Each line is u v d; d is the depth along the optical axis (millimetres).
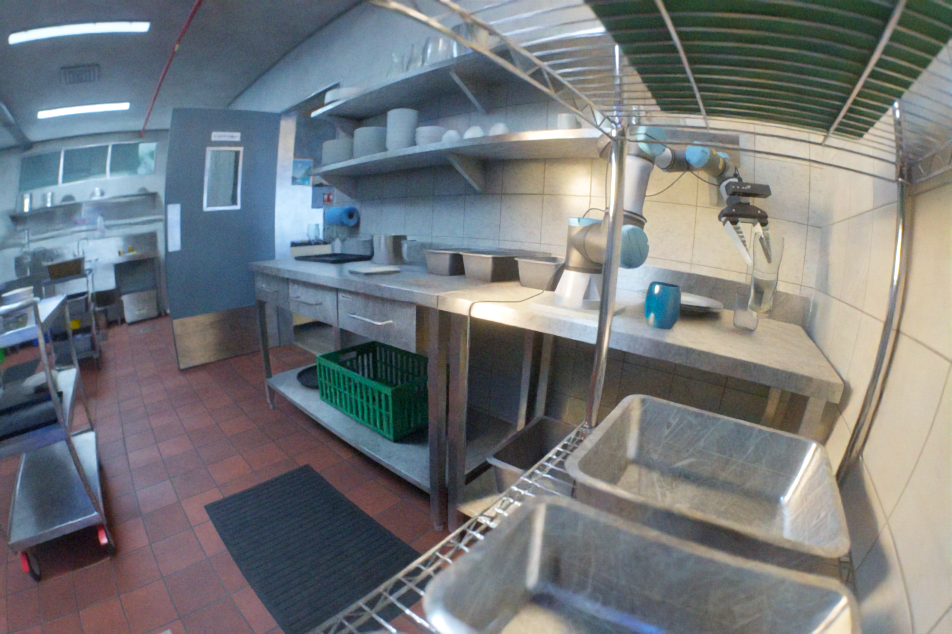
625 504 347
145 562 829
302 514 1297
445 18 1528
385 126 1912
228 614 780
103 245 3350
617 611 291
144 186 3677
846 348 570
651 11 211
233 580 912
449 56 1572
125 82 1915
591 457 424
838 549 214
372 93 1551
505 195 1575
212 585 862
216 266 2534
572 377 1565
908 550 177
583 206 1388
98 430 1451
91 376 2061
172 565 871
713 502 449
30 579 438
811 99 259
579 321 809
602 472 468
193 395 2098
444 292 1059
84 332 2276
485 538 279
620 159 541
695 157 768
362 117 1955
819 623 174
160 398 1976
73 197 2639
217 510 1198
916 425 243
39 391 798
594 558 306
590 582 308
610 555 296
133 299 3561
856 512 338
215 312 2607
